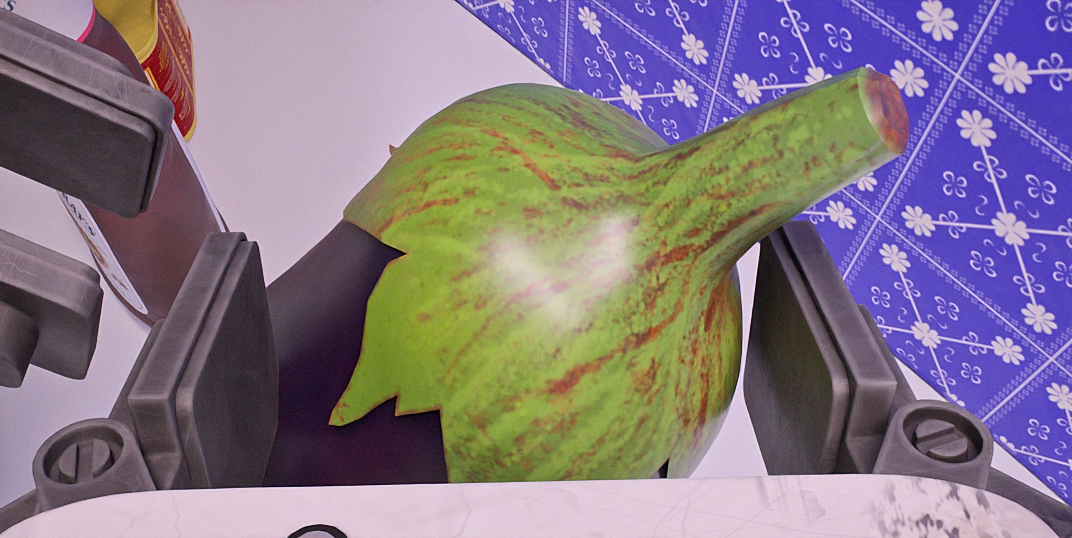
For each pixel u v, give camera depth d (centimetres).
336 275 14.3
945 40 33.7
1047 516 10.1
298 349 14.7
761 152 11.3
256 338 13.9
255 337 13.8
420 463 13.2
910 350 47.8
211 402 11.7
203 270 12.9
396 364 12.6
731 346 13.7
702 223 11.9
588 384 12.1
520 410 12.1
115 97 13.8
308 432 14.5
